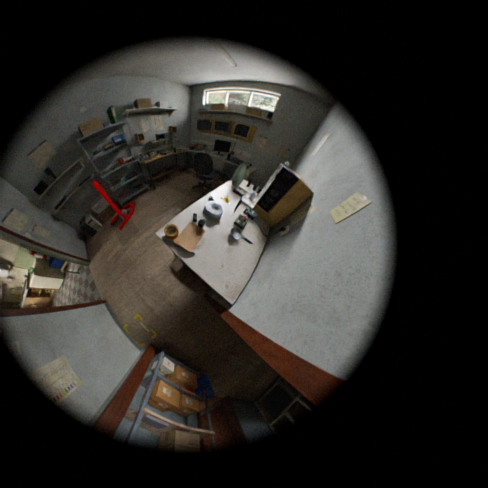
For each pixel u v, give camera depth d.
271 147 0.772
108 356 0.310
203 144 1.709
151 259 1.296
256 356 0.585
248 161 1.393
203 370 0.573
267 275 0.375
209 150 1.628
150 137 1.128
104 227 1.547
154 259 1.297
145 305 1.023
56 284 0.721
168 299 1.078
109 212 1.540
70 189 0.675
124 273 1.190
